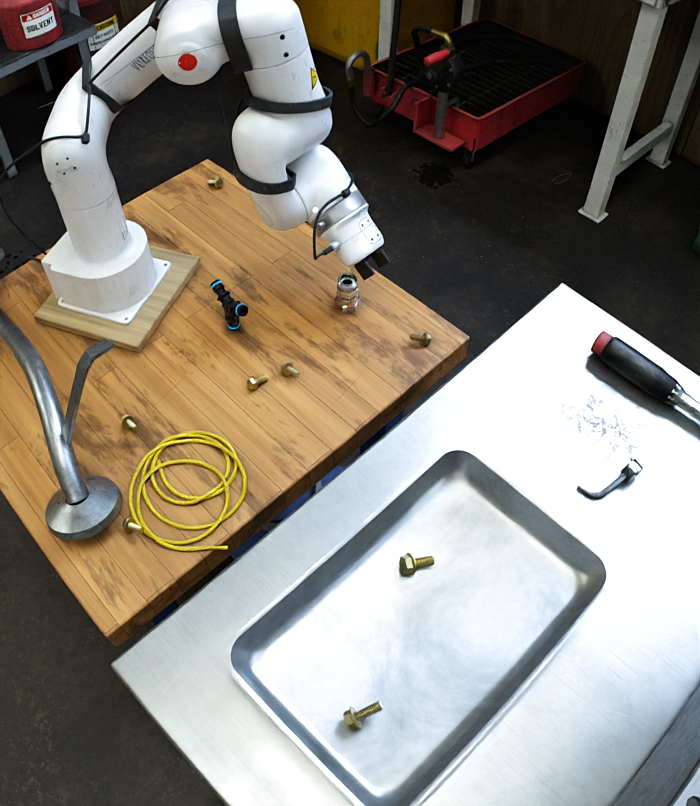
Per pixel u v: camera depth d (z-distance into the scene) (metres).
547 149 2.263
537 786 0.450
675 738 0.425
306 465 0.817
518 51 2.324
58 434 0.740
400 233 1.984
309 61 0.713
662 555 0.555
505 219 2.030
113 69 0.788
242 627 0.483
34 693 1.220
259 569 0.552
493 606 0.520
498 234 1.988
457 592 0.527
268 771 0.458
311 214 0.853
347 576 0.535
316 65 2.603
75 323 0.930
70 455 0.739
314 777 0.456
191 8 0.664
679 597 0.532
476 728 0.448
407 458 0.613
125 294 0.917
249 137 0.745
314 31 2.594
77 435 0.839
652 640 0.512
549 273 1.894
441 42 2.339
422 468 0.561
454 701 0.477
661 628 0.517
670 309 1.822
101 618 0.702
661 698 0.484
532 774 0.455
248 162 0.768
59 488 0.794
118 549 0.750
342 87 2.493
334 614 0.517
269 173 0.773
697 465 0.607
